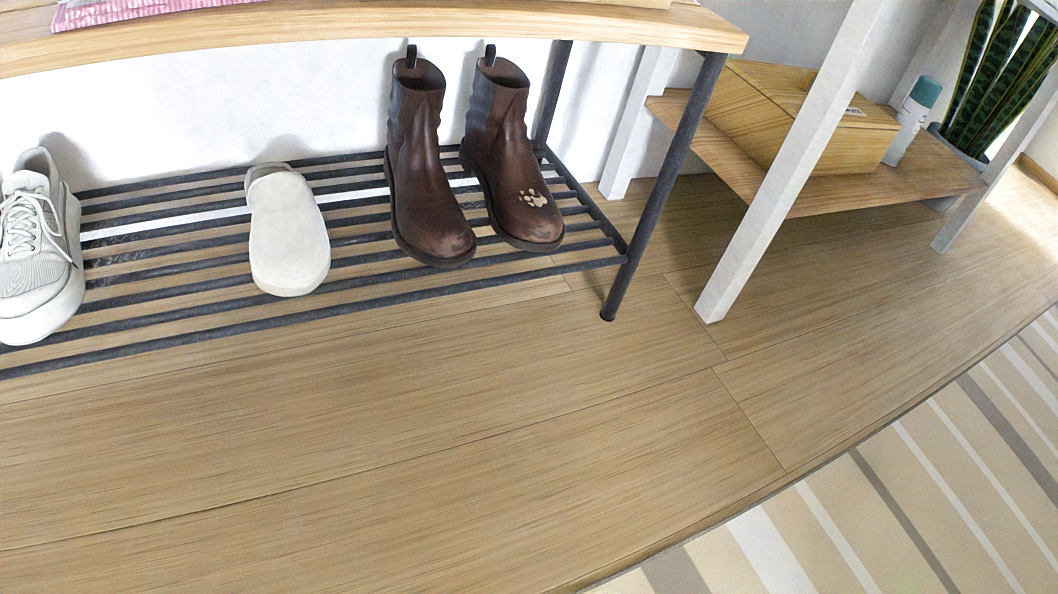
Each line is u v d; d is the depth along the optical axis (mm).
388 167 738
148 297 543
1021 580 639
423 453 632
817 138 650
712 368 823
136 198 637
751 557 613
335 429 626
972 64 1287
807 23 1027
